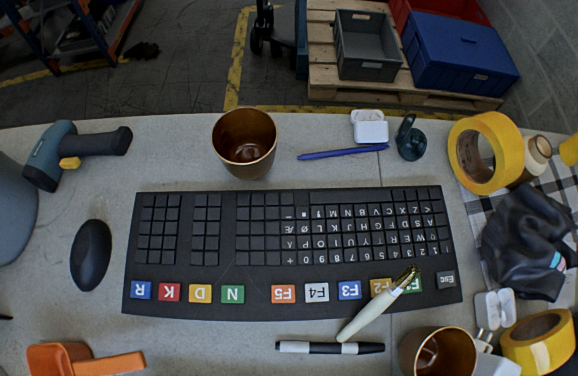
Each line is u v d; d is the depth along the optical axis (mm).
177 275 339
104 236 355
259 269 344
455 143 390
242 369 315
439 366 284
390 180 409
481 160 398
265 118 351
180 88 1589
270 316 320
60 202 393
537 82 1125
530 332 296
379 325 335
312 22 1634
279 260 343
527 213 357
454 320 333
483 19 1436
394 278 337
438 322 333
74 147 389
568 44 845
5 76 1738
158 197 377
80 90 1612
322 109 1529
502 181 315
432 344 304
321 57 1488
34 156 355
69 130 406
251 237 355
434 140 436
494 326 298
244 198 377
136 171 414
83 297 341
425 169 416
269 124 353
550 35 954
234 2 1900
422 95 1453
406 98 1489
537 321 293
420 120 450
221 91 1576
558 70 955
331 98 1525
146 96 1572
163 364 314
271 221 364
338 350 311
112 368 256
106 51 1516
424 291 329
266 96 1561
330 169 415
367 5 1688
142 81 1618
